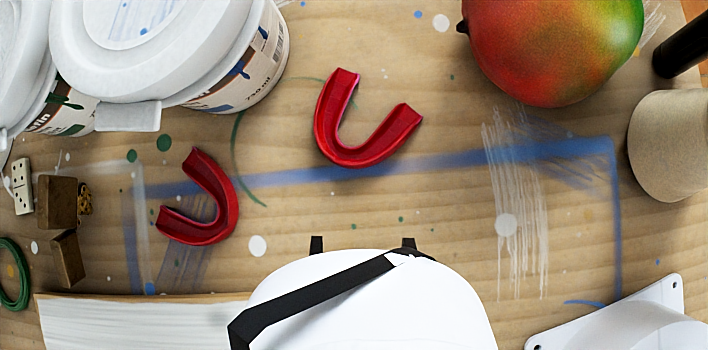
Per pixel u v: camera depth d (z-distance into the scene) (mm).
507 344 265
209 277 298
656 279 249
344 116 292
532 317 263
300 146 295
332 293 106
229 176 301
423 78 285
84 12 195
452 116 281
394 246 281
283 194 294
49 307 302
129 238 310
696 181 190
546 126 271
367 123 289
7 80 196
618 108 263
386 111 288
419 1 289
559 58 201
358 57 293
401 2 291
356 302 110
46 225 261
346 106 292
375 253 131
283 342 103
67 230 294
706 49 187
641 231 255
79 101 276
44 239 325
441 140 281
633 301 243
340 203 288
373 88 290
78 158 323
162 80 179
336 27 297
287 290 121
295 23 301
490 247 271
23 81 205
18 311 328
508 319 266
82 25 195
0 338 332
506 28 207
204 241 286
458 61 283
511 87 228
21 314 327
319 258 131
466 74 281
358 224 285
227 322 277
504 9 206
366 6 295
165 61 178
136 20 189
